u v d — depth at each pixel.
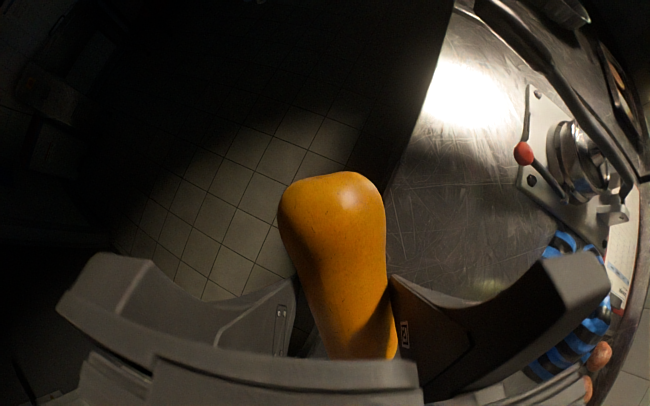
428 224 0.247
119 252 1.158
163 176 1.198
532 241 0.236
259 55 1.263
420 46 1.226
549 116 0.243
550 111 0.244
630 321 0.161
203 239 1.142
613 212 0.182
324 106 1.195
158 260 1.140
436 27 1.246
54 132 0.855
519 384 0.210
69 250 0.786
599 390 0.148
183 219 1.160
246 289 1.102
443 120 0.260
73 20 0.502
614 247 0.216
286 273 1.104
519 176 0.241
